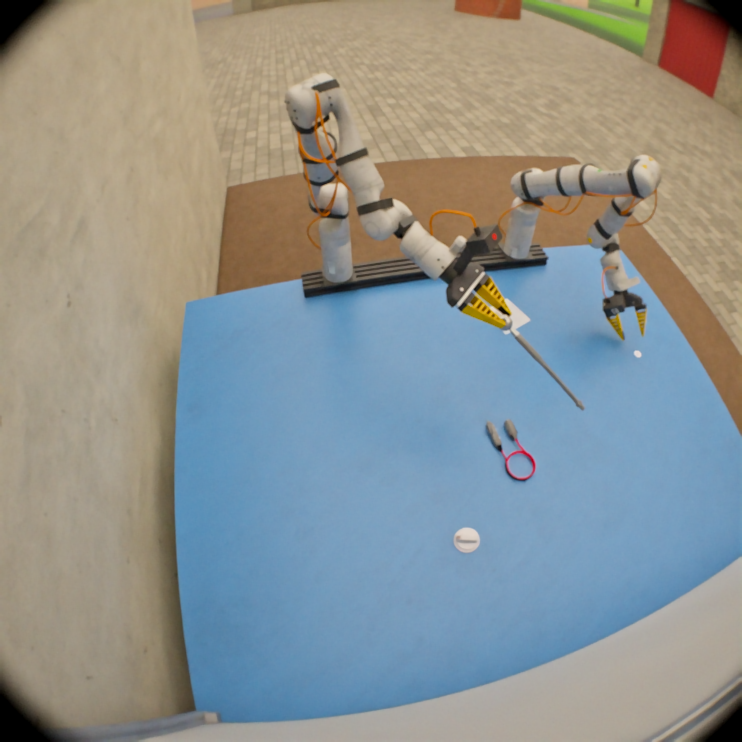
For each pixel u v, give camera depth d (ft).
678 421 3.672
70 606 1.912
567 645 2.586
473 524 3.232
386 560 3.086
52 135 2.330
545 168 11.101
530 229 4.490
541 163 11.286
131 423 3.592
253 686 2.474
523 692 1.755
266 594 2.919
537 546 3.090
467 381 4.024
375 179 2.851
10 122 1.743
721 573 2.548
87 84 2.774
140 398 3.904
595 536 3.092
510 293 4.701
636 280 3.806
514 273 4.899
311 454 3.620
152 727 1.571
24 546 1.686
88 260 3.073
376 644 2.699
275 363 4.185
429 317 4.496
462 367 4.118
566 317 4.489
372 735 1.573
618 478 3.378
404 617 2.819
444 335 4.352
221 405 3.912
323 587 2.963
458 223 9.298
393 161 11.102
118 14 3.114
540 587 2.890
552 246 8.866
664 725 0.595
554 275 4.890
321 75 2.463
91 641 1.967
